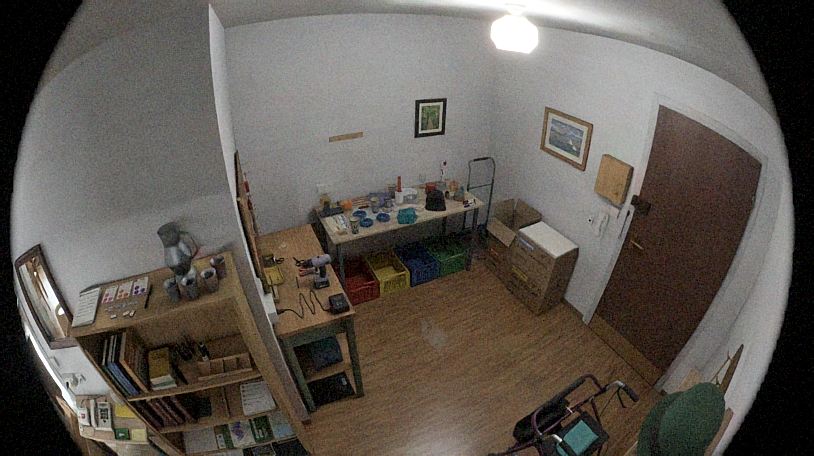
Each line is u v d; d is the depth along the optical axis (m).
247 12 1.290
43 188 0.668
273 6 1.256
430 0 1.422
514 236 3.010
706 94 1.312
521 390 2.278
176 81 0.857
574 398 2.151
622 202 2.199
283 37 2.188
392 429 2.046
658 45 1.225
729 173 1.291
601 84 2.115
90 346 0.850
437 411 2.169
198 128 0.974
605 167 2.229
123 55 0.698
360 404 2.214
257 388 1.495
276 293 1.855
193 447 1.374
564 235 2.898
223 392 1.433
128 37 0.674
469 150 3.503
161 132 0.910
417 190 3.302
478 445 1.916
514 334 2.767
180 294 0.982
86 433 0.821
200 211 1.112
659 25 0.687
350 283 3.329
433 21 2.628
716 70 0.959
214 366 1.243
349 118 2.774
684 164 1.634
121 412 1.111
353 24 2.370
